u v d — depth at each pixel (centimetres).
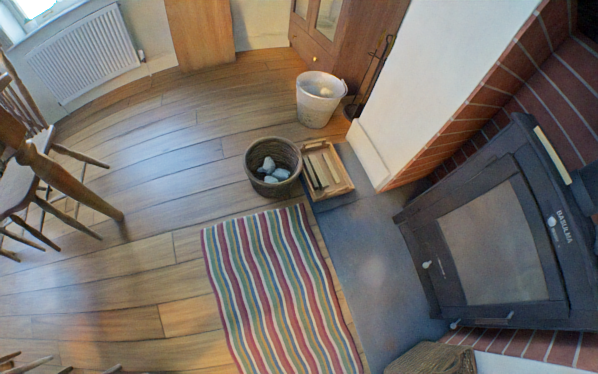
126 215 75.8
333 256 76.0
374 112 77.0
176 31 94.8
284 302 67.9
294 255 75.9
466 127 51.4
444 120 46.2
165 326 59.1
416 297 69.9
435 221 56.4
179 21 90.0
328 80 94.6
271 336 62.1
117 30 74.0
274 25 127.2
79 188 46.6
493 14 17.6
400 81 57.2
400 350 59.9
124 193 80.1
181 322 60.9
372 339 62.3
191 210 80.3
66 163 83.6
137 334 55.2
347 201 86.7
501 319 27.1
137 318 58.2
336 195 86.6
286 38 140.2
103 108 105.7
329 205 85.2
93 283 59.9
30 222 62.5
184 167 88.7
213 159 91.7
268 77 123.3
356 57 93.3
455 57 33.8
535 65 22.7
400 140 67.7
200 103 108.2
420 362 46.6
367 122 83.9
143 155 90.0
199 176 87.4
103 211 61.6
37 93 68.7
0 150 15.1
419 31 40.1
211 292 67.4
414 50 45.7
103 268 63.9
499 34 19.1
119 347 50.5
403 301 69.2
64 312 49.2
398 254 77.9
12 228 56.5
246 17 114.2
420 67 46.8
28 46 40.2
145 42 98.9
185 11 86.1
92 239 68.2
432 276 60.4
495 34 20.0
